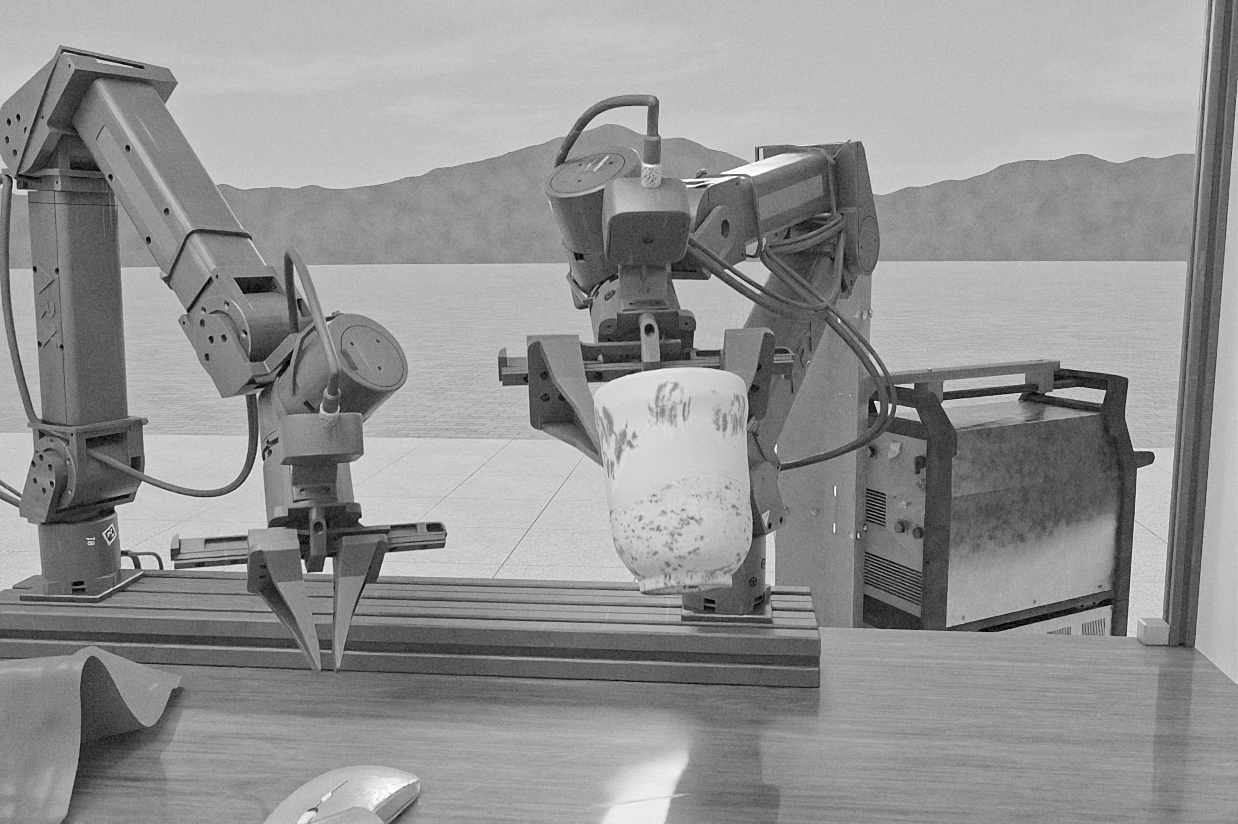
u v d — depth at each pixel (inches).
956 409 100.89
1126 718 29.38
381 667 32.87
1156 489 202.01
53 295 33.19
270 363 28.56
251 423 33.44
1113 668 32.81
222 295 28.91
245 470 34.04
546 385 23.98
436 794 25.62
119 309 34.45
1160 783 25.86
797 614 33.15
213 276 29.04
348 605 26.39
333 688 31.79
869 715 29.70
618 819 24.44
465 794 25.61
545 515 186.36
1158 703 30.31
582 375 23.22
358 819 16.98
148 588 36.18
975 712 29.83
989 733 28.55
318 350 27.20
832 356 91.21
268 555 25.83
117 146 30.65
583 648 32.08
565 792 25.66
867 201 36.52
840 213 35.96
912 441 91.35
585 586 36.10
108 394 34.45
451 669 32.63
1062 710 29.91
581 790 25.75
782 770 26.65
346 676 32.67
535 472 221.44
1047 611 95.91
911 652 34.21
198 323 29.01
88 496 34.33
